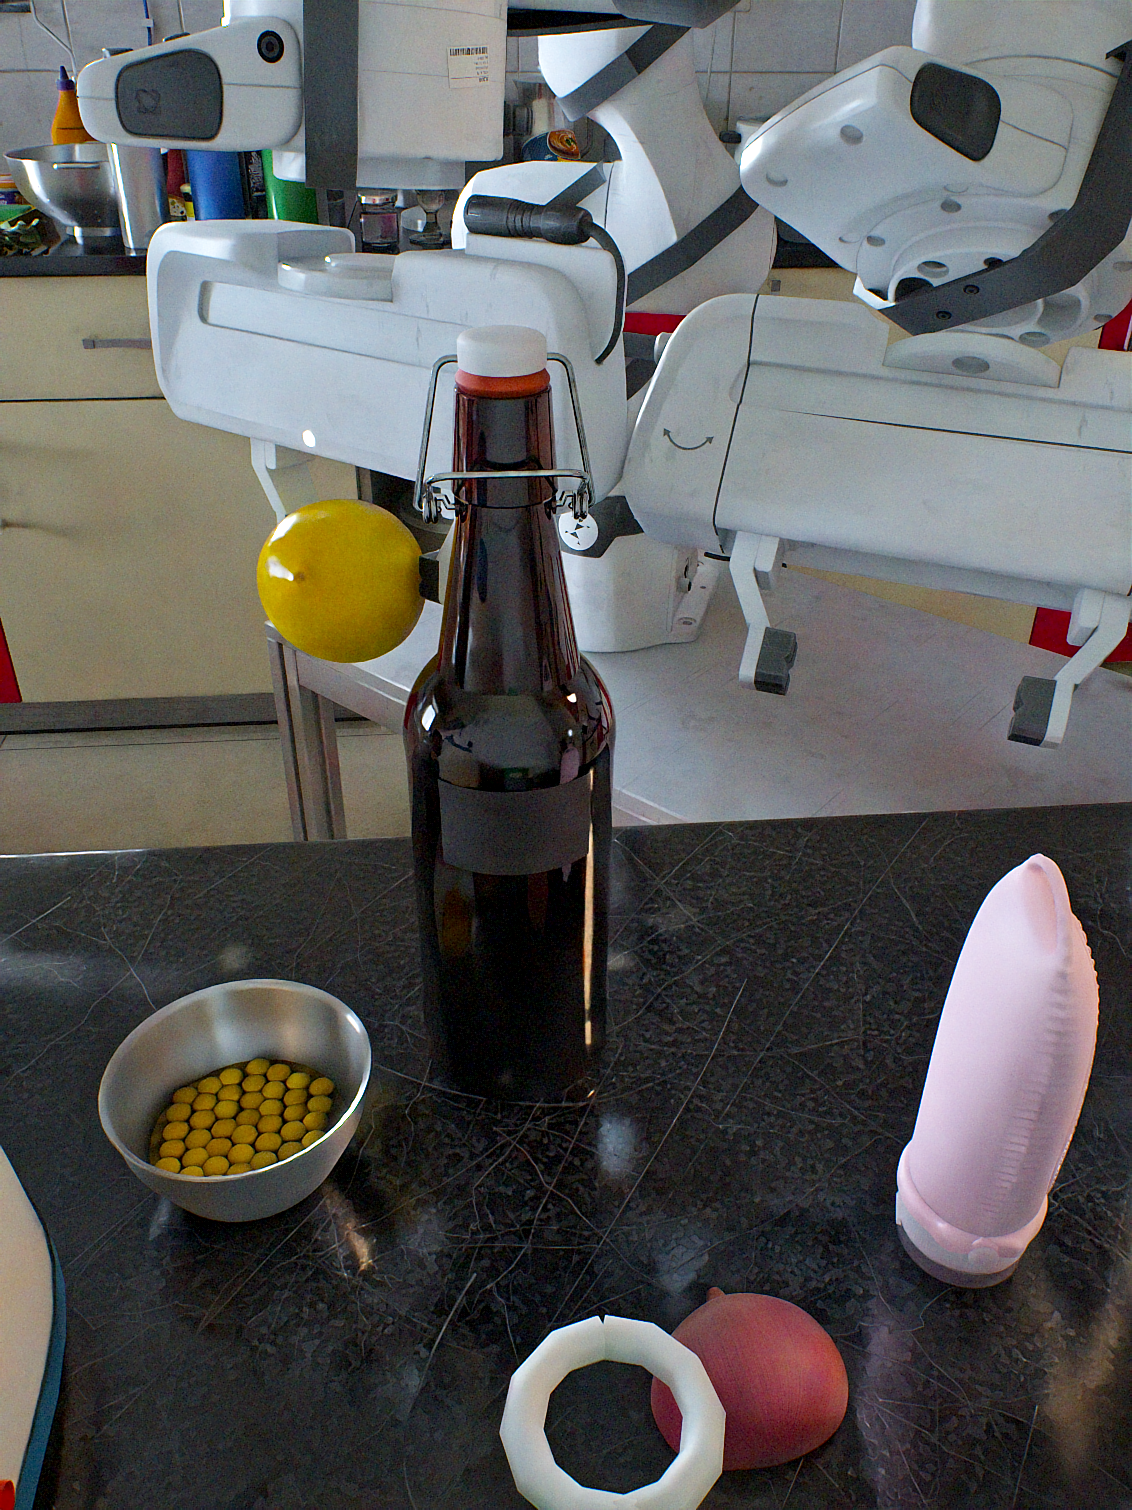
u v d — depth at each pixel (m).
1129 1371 0.367
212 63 0.359
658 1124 0.445
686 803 0.898
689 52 0.874
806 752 0.958
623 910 0.547
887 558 0.403
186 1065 0.444
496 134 0.394
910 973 0.513
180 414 0.482
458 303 0.384
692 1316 0.359
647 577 1.078
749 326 0.390
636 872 0.570
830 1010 0.495
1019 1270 0.396
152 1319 0.379
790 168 0.368
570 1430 0.351
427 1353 0.370
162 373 0.476
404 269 0.393
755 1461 0.339
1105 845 0.590
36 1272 0.335
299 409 0.442
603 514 1.039
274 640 1.148
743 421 0.392
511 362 0.328
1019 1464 0.344
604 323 0.372
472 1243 0.403
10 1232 0.321
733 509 0.388
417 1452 0.346
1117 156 0.357
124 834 2.042
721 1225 0.409
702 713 1.007
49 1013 0.490
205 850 0.582
